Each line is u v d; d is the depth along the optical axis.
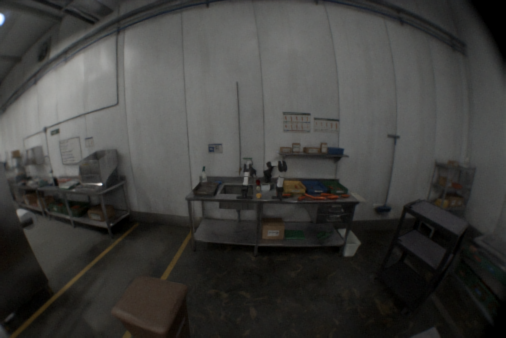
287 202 2.004
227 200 2.184
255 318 1.434
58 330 1.101
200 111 2.622
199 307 1.626
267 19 1.926
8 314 0.867
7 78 3.744
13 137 4.362
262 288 1.804
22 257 1.240
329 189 2.124
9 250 1.101
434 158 1.653
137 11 2.193
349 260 1.922
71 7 1.726
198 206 3.105
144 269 2.207
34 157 3.654
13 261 1.121
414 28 1.062
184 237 2.968
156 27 2.325
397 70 1.535
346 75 1.888
